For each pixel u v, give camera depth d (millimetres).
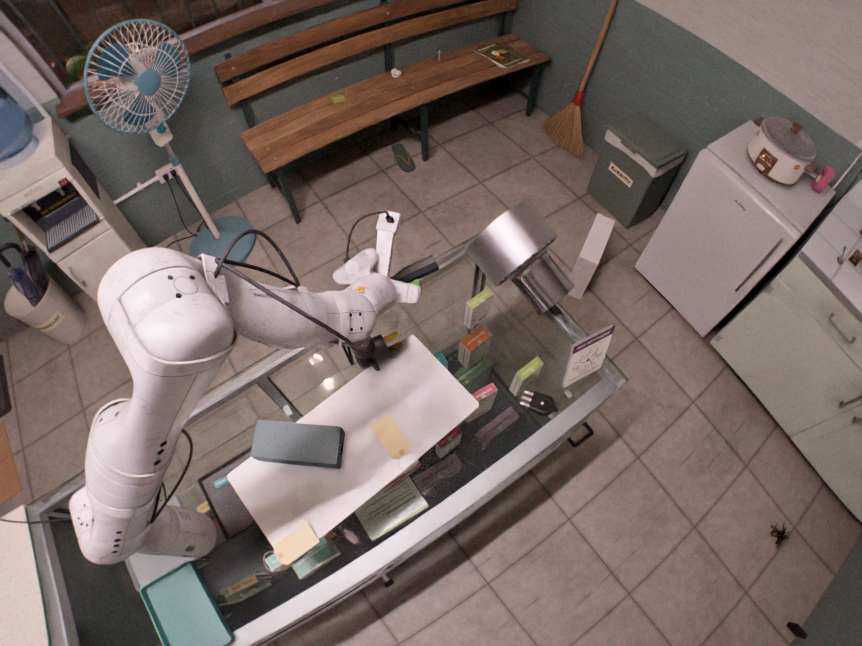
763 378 1700
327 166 2529
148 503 442
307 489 814
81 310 1993
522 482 1707
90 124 1544
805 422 1569
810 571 1466
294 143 1996
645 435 1796
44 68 1329
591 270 1911
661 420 1827
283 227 2304
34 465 1634
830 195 1424
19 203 1281
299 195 2416
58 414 1762
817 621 1337
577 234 2309
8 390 1802
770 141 1323
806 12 1237
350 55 2059
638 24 1856
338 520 788
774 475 1684
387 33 2075
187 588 707
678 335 2030
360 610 1462
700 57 1691
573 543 1589
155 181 1974
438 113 2783
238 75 1787
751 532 1568
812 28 1246
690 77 1801
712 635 1374
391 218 744
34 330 1978
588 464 1740
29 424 1727
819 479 1660
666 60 1856
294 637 1397
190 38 1594
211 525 758
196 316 301
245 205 2383
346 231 2292
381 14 1963
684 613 1427
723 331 1808
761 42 1414
